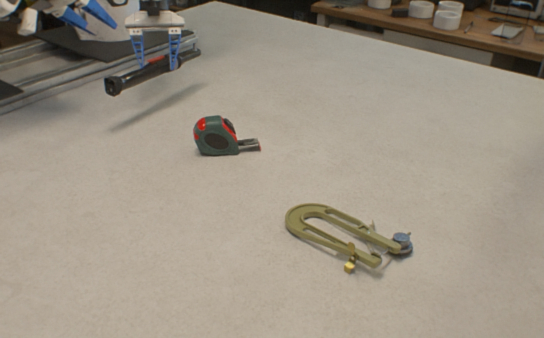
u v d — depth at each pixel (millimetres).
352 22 2866
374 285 683
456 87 1260
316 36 1557
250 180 885
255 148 978
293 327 620
